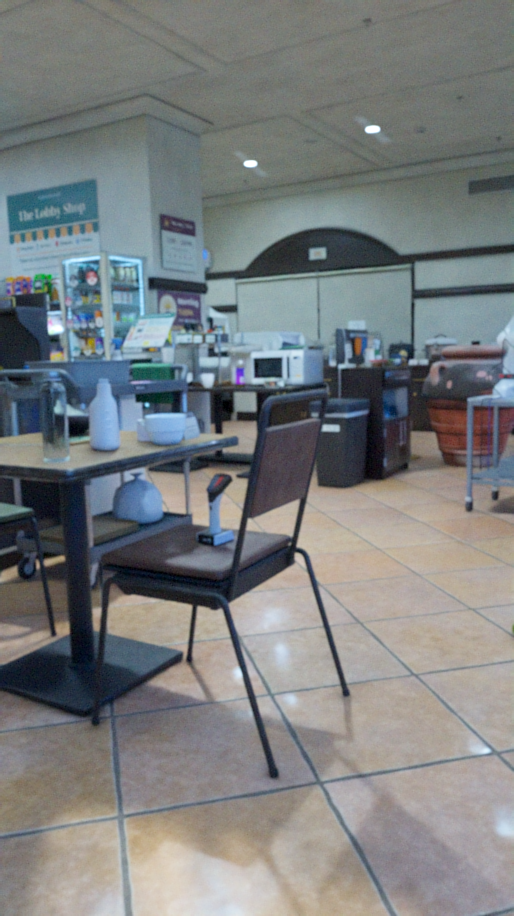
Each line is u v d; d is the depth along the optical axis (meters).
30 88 5.994
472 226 8.590
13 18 4.757
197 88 6.090
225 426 9.877
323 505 4.637
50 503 3.611
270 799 1.597
